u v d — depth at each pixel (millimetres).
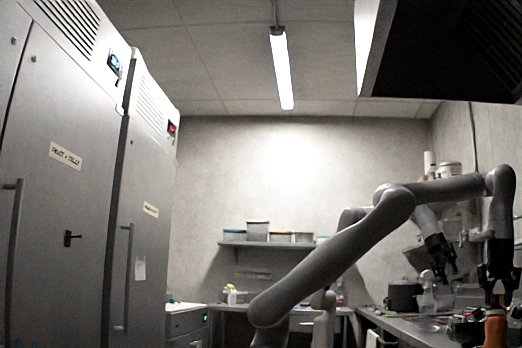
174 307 2594
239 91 3676
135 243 1851
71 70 1276
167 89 3669
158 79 3478
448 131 3451
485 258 2552
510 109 2215
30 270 1072
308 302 3698
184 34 2796
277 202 3973
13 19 946
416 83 1992
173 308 2505
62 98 1236
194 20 2629
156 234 2120
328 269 1003
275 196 3988
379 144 4017
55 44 1167
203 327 3025
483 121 2651
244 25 2679
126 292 1625
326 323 1805
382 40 1509
